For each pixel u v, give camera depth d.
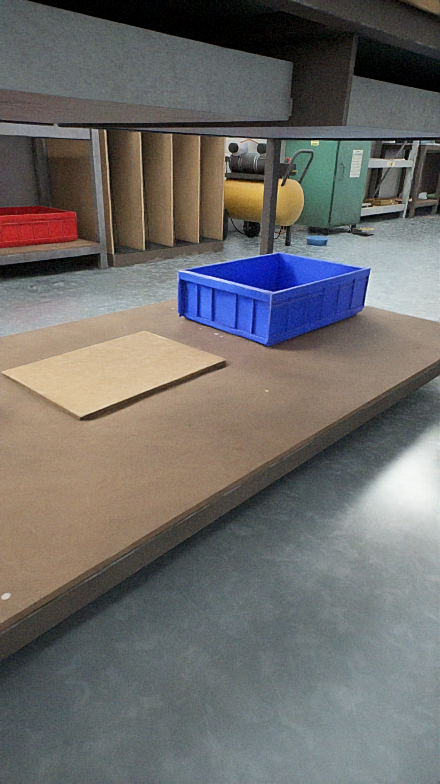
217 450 0.885
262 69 0.743
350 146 4.043
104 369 1.167
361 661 0.683
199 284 1.486
